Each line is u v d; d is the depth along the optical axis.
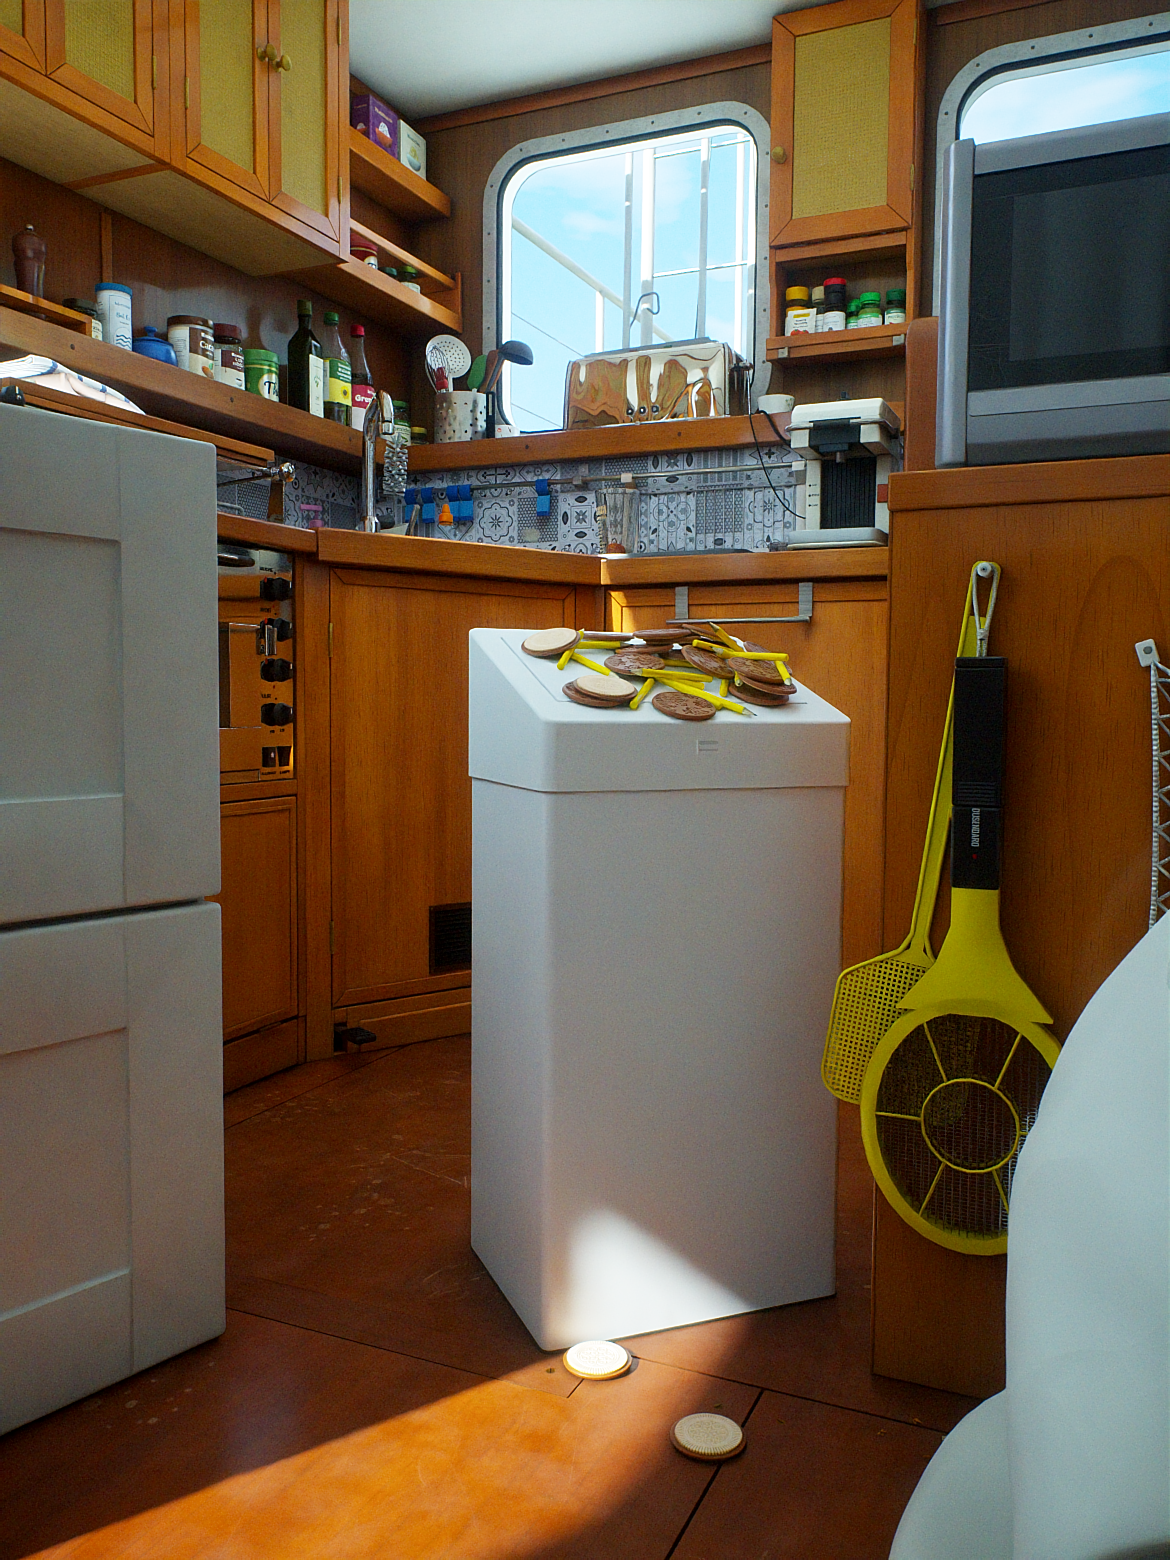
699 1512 0.846
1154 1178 0.573
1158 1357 0.528
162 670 0.993
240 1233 1.280
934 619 0.967
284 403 2.730
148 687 0.984
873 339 2.603
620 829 1.044
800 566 2.008
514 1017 1.107
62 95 1.865
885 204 2.566
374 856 1.941
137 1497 0.857
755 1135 1.112
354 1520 0.835
